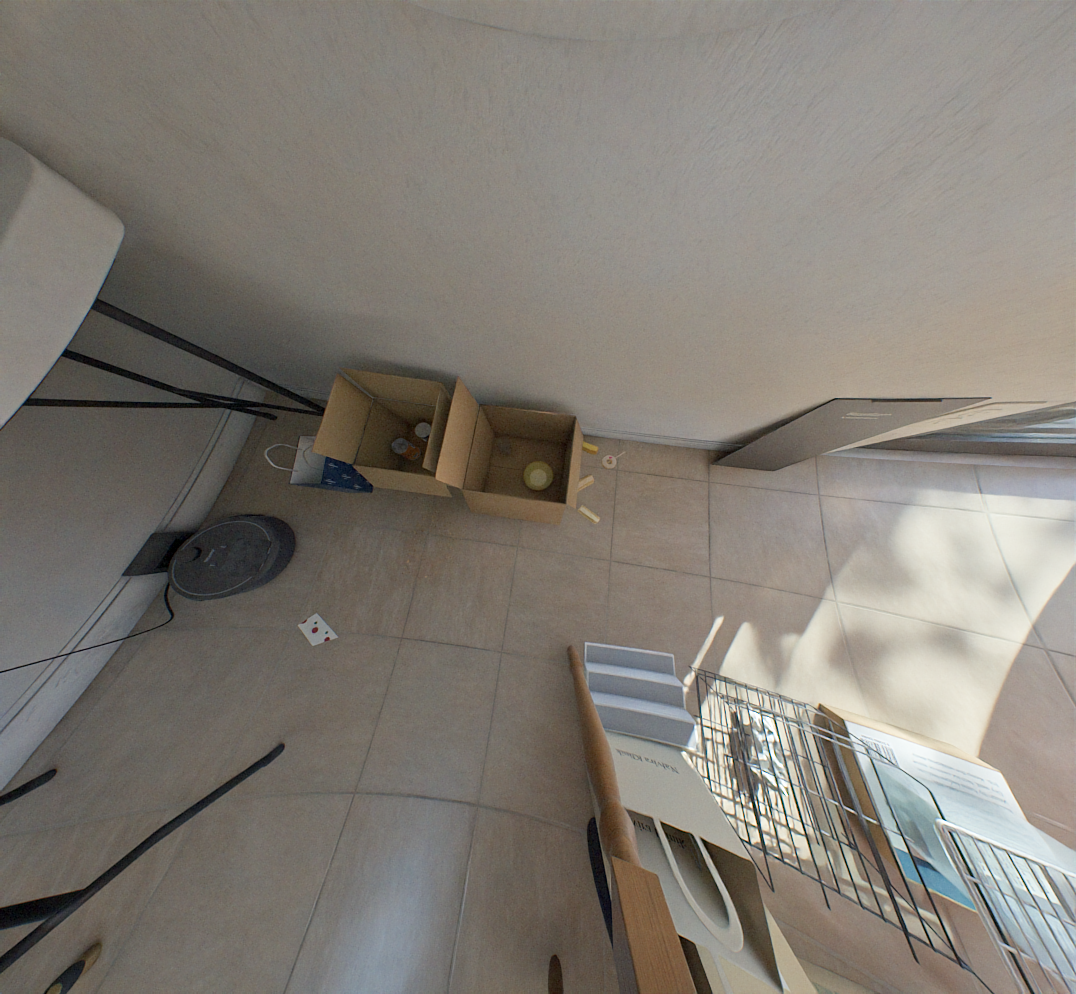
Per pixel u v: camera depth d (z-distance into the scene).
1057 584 1.043
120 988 0.891
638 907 0.380
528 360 0.701
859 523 1.079
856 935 0.880
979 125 0.339
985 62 0.310
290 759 0.947
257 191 0.455
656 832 0.772
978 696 0.979
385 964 0.868
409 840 0.901
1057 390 0.701
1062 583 1.044
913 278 0.457
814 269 0.435
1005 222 0.409
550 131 0.326
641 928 0.368
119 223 0.501
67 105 0.450
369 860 0.898
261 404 0.916
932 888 0.856
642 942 0.361
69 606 0.942
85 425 0.900
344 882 0.894
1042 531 1.075
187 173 0.468
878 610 1.019
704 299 0.478
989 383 0.676
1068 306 0.519
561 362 0.690
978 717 0.969
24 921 0.698
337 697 0.973
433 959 0.866
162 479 1.013
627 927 0.365
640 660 0.968
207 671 1.003
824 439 0.887
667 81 0.298
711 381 0.694
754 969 0.647
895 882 0.898
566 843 0.893
